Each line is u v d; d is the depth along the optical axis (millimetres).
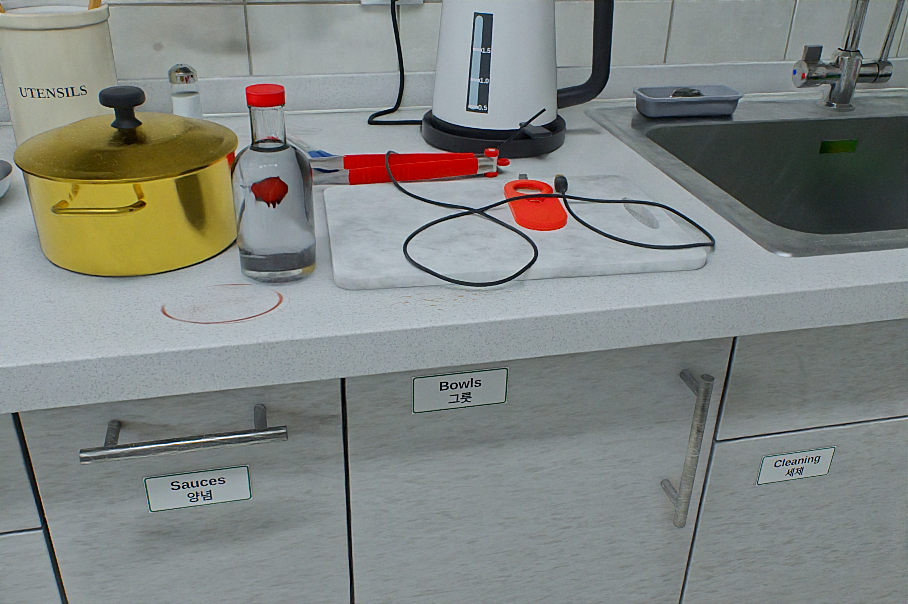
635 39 1238
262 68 1136
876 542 971
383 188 880
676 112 1168
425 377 721
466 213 819
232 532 751
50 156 689
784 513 911
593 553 871
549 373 751
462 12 969
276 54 1132
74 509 702
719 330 721
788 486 892
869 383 849
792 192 1237
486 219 814
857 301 742
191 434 695
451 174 931
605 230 797
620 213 836
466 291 703
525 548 845
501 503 809
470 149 1006
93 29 917
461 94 999
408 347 657
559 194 847
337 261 723
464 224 801
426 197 861
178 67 1008
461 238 772
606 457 813
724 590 948
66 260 710
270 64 1136
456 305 682
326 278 719
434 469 771
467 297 695
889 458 909
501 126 1000
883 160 1250
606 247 763
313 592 806
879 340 825
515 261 732
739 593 956
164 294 686
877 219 1293
